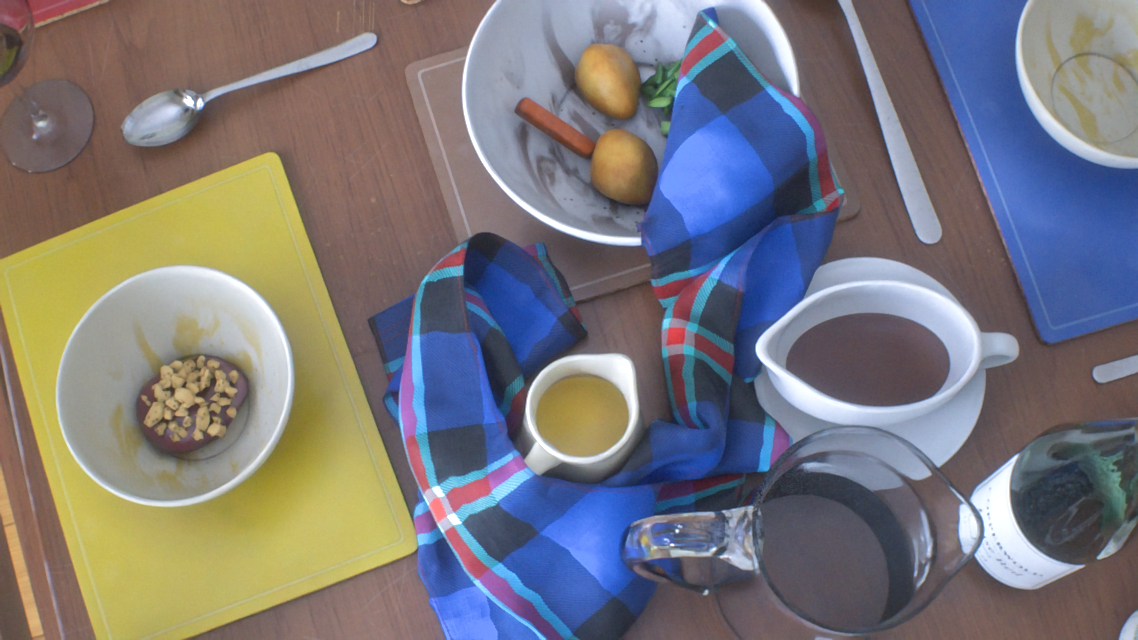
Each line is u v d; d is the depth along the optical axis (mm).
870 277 914
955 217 942
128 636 864
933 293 845
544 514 812
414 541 879
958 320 852
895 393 870
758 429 867
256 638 868
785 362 878
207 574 875
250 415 895
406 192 959
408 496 894
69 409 851
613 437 858
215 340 906
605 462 817
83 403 867
